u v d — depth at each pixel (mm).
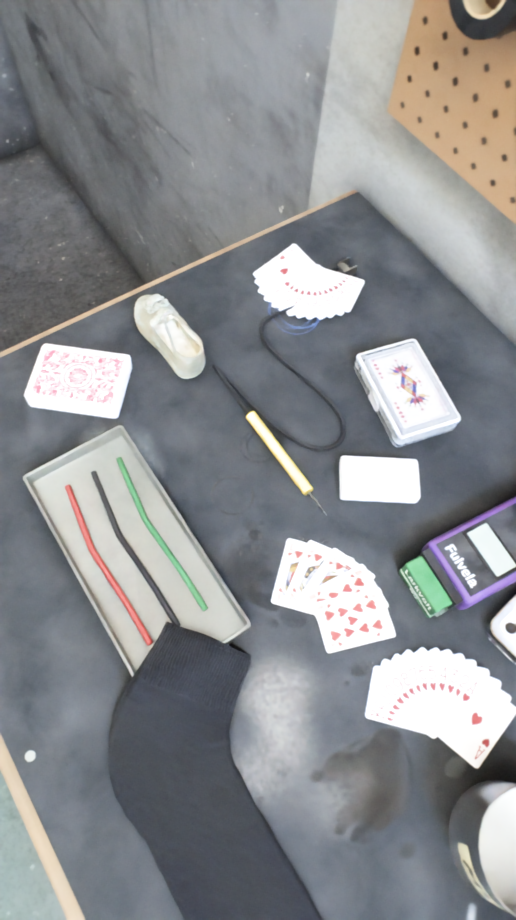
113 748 459
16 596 511
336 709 478
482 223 595
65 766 457
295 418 588
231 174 988
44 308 1739
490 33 431
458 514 549
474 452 576
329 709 478
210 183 1071
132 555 518
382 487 541
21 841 1187
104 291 1768
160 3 905
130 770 453
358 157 702
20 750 461
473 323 640
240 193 995
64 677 484
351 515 547
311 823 444
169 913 420
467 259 637
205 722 467
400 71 561
